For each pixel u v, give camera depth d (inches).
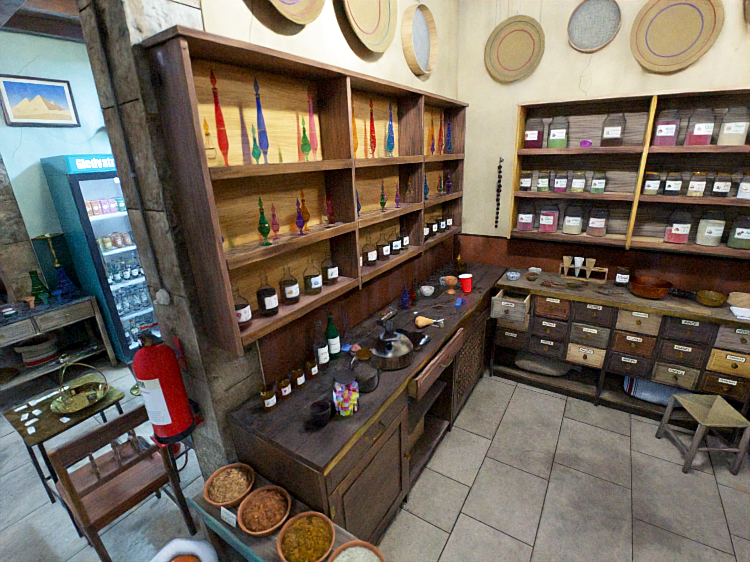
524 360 112.86
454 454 88.53
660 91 79.51
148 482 62.58
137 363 48.52
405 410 66.89
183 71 36.29
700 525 67.64
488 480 80.88
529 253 116.22
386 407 57.89
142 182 44.84
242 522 46.81
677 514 70.20
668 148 82.28
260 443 52.68
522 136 103.48
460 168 108.08
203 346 51.09
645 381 97.60
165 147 42.51
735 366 79.92
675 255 94.96
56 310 115.17
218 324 48.32
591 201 101.59
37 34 105.21
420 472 83.86
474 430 95.99
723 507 70.90
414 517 73.21
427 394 86.89
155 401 50.19
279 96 54.72
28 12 98.69
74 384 77.82
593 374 111.41
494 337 113.41
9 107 109.52
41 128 117.75
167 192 43.61
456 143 106.37
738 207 84.41
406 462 71.59
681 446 86.67
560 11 91.91
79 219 113.59
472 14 103.31
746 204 77.61
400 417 65.44
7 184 112.86
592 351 97.92
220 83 46.36
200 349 50.85
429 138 99.99
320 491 47.58
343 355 71.28
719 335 81.01
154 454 68.80
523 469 83.31
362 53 70.57
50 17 103.62
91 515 56.41
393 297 97.70
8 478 84.16
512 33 98.81
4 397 115.72
